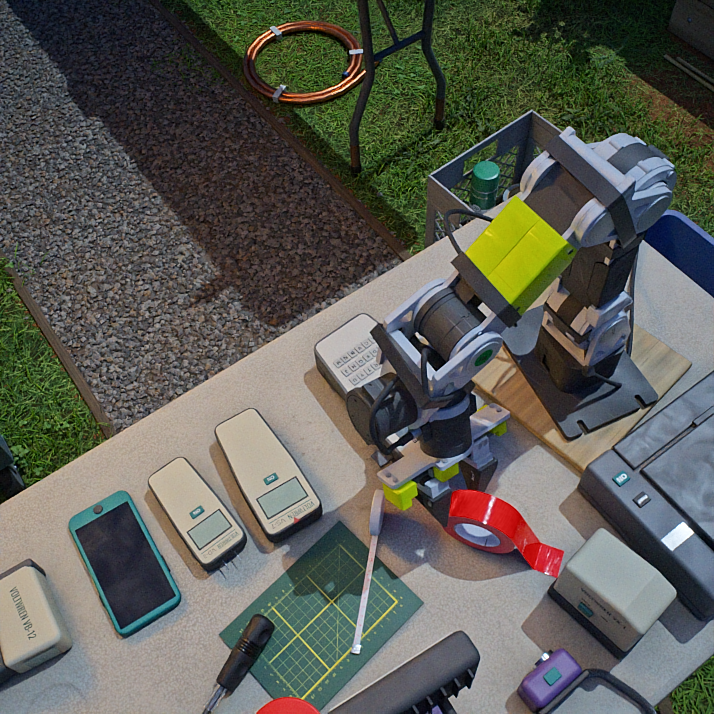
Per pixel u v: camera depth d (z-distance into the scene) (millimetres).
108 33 2638
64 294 2079
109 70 2538
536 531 924
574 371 948
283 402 1028
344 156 2293
